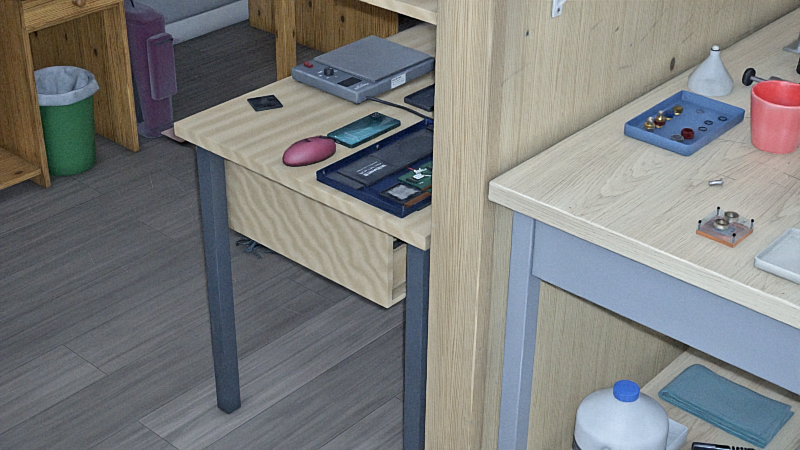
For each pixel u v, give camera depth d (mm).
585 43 2043
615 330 2539
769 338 1735
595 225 1826
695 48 2368
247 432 2781
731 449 2462
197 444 2742
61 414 2827
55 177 3842
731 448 2465
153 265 3397
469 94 1891
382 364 3012
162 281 3326
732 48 2447
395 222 2142
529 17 1887
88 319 3164
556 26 1955
